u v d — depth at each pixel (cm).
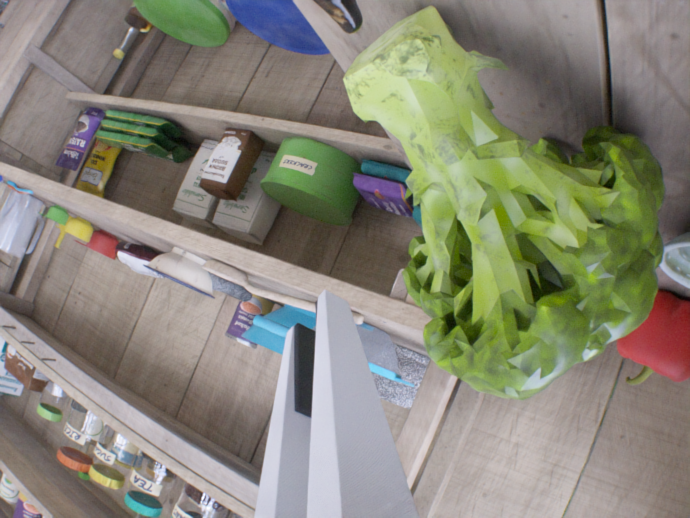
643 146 24.2
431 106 22.3
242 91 163.4
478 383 23.9
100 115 159.0
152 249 129.6
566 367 22.3
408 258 125.6
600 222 22.5
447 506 104.8
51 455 142.2
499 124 23.5
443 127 22.3
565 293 22.1
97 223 134.0
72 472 138.0
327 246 134.6
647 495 90.1
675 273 35.3
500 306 23.8
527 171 22.9
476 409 106.0
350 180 119.6
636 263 21.7
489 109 24.5
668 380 95.7
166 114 140.2
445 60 21.9
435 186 25.3
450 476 105.4
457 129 22.3
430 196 25.8
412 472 83.0
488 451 105.5
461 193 24.2
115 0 175.0
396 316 71.6
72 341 158.9
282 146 122.1
